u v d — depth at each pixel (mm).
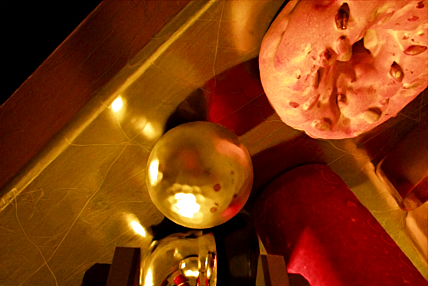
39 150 270
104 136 276
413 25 274
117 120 272
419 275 332
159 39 255
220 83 285
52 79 276
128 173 300
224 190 271
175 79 271
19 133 278
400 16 266
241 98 298
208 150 269
